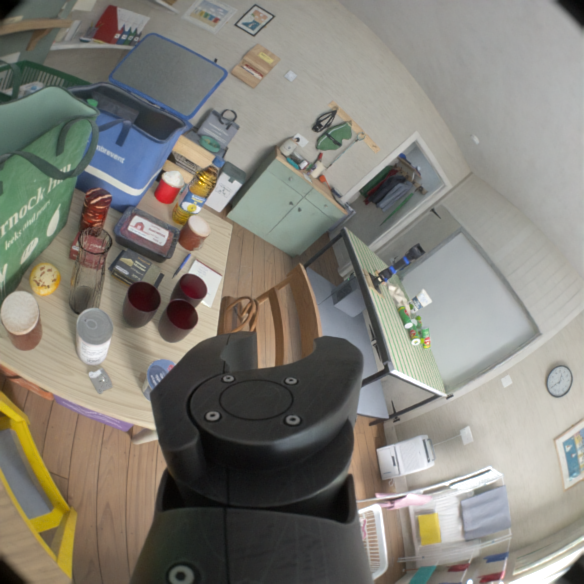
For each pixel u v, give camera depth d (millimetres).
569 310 1188
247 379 87
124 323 505
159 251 653
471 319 1824
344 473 60
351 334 2388
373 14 1097
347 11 1262
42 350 325
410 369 1399
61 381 328
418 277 2510
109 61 1227
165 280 661
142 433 691
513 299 1547
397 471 1654
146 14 1019
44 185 286
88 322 353
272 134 2235
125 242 594
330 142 2279
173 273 696
